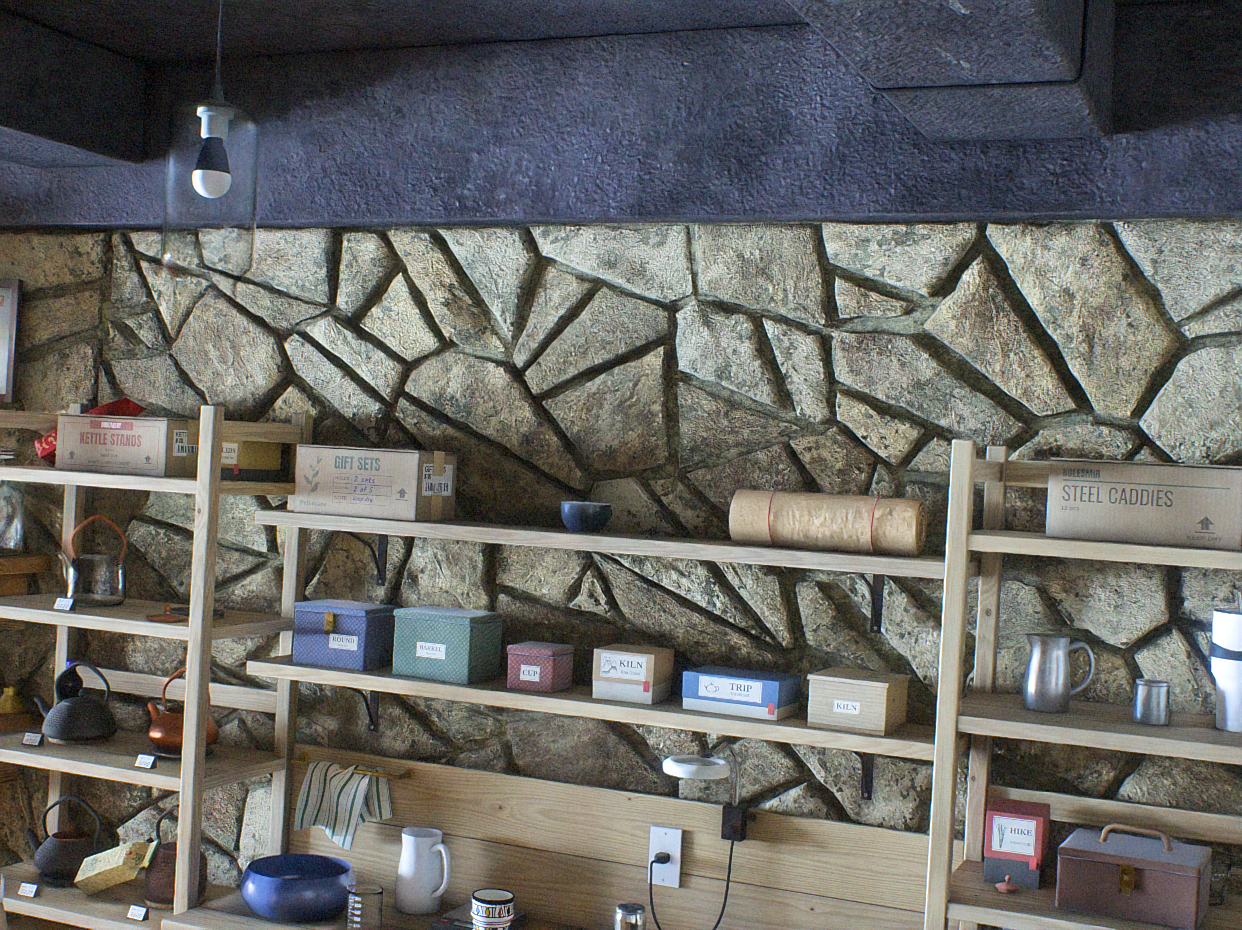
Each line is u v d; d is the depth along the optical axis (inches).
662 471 131.74
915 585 123.41
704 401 130.05
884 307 124.28
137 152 149.70
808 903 124.21
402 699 141.21
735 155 126.90
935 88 103.00
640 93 130.29
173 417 151.95
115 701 152.92
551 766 134.28
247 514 147.26
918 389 122.76
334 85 142.13
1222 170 112.35
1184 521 103.96
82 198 153.34
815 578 126.72
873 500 118.25
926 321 123.27
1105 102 111.92
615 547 122.94
